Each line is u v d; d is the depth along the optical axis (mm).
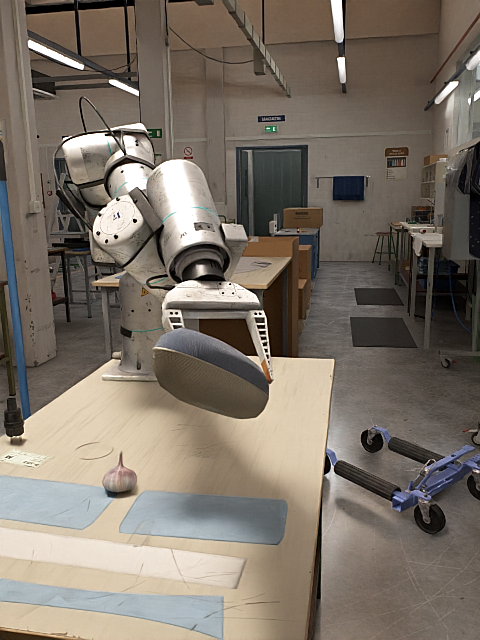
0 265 4391
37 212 4404
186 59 10788
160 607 717
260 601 725
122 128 1189
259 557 812
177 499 969
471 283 5819
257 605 718
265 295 3983
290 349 4036
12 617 705
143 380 1589
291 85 10540
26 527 896
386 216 10740
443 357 4313
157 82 7378
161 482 1029
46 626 689
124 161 1101
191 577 772
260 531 874
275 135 10791
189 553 823
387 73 10191
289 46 10397
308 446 1164
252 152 15139
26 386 1565
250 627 682
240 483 1020
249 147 10926
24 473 1071
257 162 15396
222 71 10630
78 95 11329
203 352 519
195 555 818
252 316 787
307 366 1698
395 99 10261
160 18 7197
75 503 962
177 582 763
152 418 1323
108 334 2973
